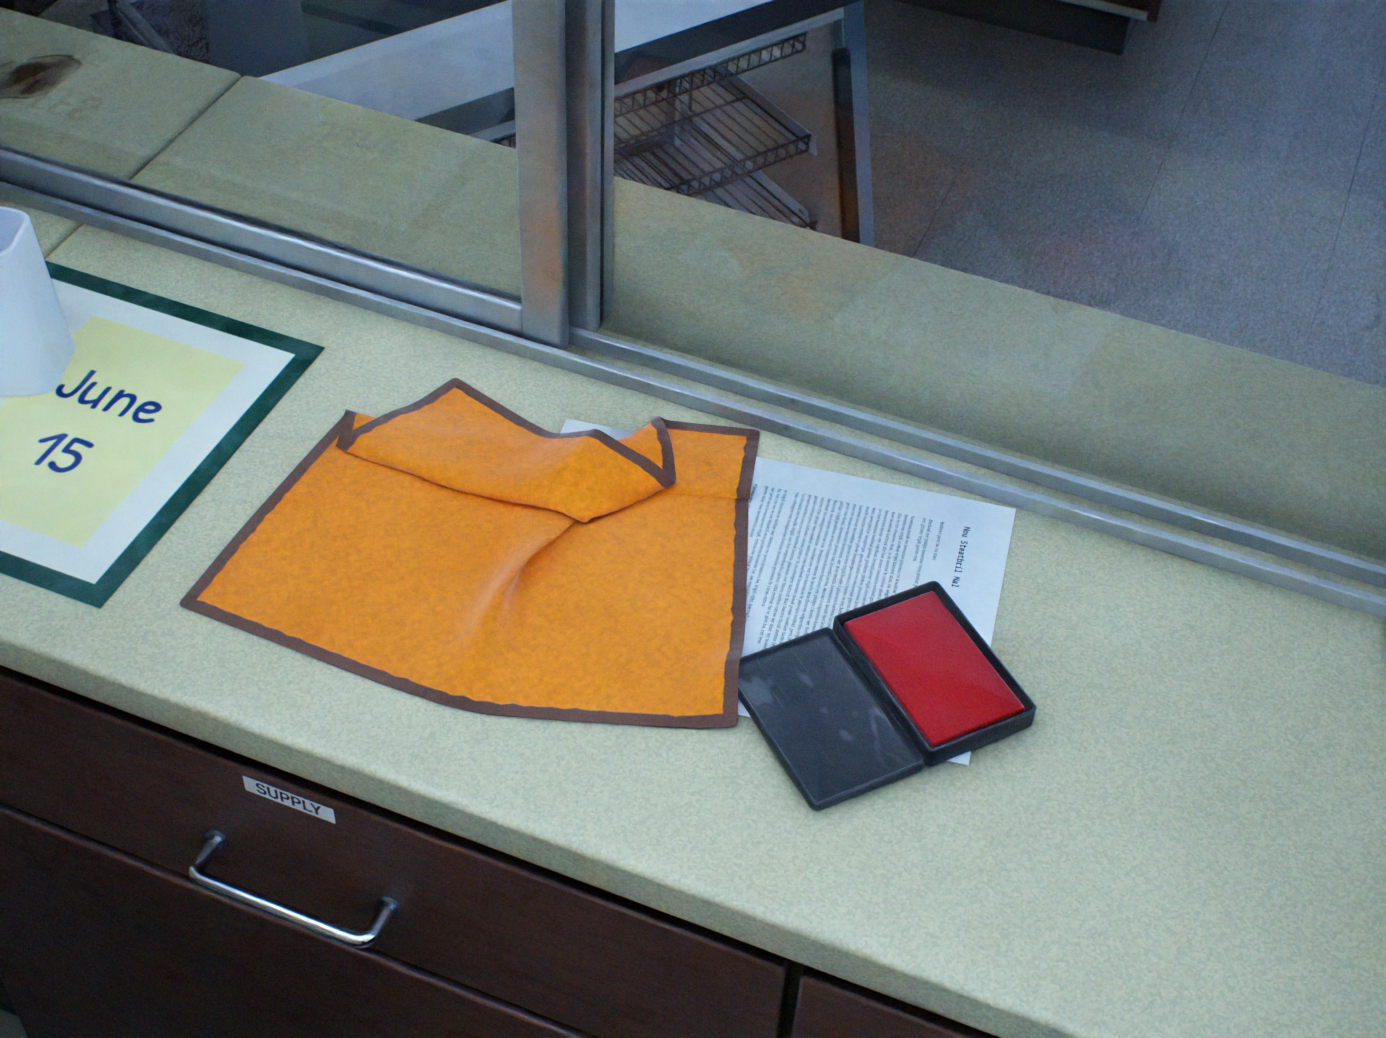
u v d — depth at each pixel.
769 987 1.017
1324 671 1.099
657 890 0.989
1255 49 3.398
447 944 1.126
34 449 1.182
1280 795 1.034
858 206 2.504
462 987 1.160
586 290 1.247
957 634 1.087
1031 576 1.143
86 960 1.347
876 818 1.012
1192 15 3.472
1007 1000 0.938
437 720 1.046
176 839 1.170
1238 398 1.267
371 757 1.026
